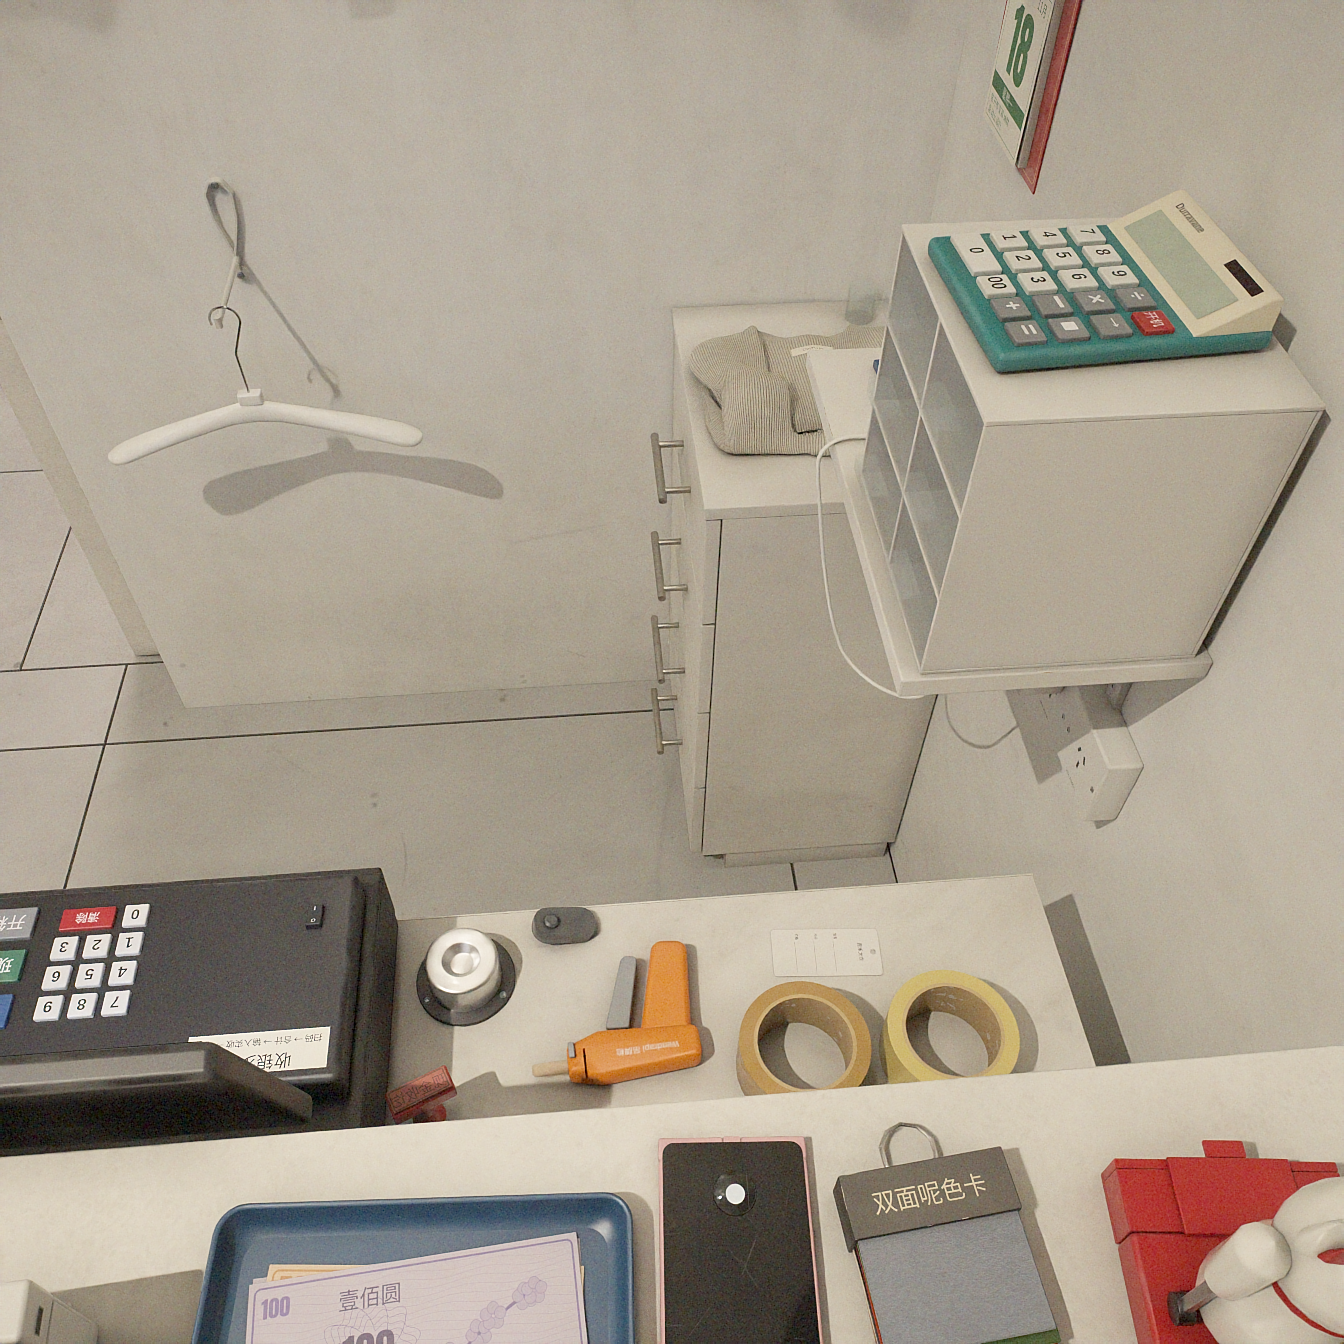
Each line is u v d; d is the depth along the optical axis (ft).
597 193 4.935
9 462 8.664
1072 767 3.694
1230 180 2.818
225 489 5.936
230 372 5.428
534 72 4.545
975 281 2.624
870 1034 3.250
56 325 5.171
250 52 4.399
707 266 5.235
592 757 6.957
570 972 3.362
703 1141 1.964
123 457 5.141
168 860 6.468
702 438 4.742
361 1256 1.856
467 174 4.825
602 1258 1.858
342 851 6.518
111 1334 1.792
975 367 2.505
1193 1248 1.814
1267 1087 2.061
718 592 4.815
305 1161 1.963
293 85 4.502
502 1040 3.229
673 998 3.231
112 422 5.576
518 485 6.083
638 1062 3.107
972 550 2.660
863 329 5.131
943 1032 3.256
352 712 7.160
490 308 5.298
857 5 4.462
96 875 6.402
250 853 6.503
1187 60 2.976
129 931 2.954
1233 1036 3.040
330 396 5.575
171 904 3.005
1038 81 3.814
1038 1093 2.051
